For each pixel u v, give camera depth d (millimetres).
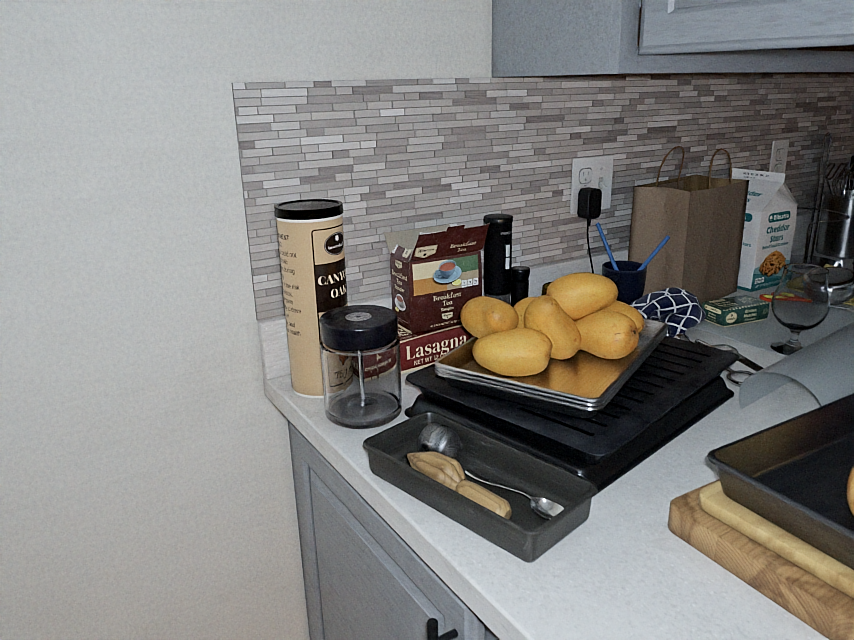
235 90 998
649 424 877
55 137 898
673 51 937
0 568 1006
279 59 1027
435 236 1101
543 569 678
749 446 730
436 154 1210
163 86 951
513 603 634
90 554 1074
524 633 601
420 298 1149
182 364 1073
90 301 976
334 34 1061
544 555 698
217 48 976
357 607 1012
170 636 1190
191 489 1138
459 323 1203
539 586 655
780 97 1700
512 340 913
